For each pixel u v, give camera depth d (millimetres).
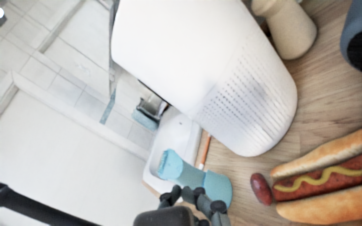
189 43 146
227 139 238
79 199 1169
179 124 745
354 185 108
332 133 163
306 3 271
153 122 1134
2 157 939
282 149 215
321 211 123
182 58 153
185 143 787
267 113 196
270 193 190
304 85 219
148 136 1512
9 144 974
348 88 162
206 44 149
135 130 1450
